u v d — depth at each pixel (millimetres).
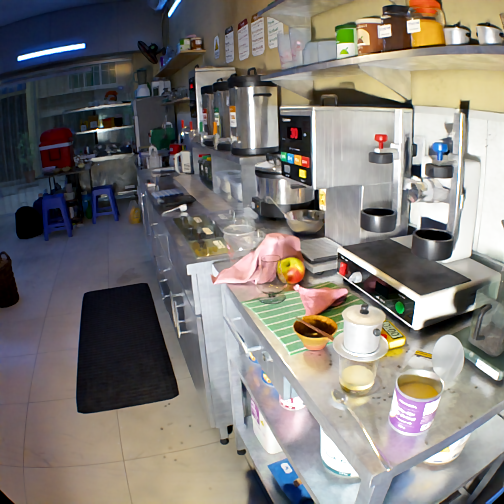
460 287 795
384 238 1161
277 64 1996
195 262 1256
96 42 5336
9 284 2757
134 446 1541
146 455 1494
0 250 4151
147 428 1656
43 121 9250
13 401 1737
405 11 885
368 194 1092
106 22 5274
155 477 1378
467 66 817
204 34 3288
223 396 1455
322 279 1097
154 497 1275
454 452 741
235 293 1038
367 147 1044
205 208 1920
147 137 5096
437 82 1004
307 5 1368
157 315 2676
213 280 1135
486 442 795
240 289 1060
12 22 4612
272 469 1184
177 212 1871
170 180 2741
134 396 1863
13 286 2812
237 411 1415
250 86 1765
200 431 1646
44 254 3952
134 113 4935
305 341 761
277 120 1909
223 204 1982
